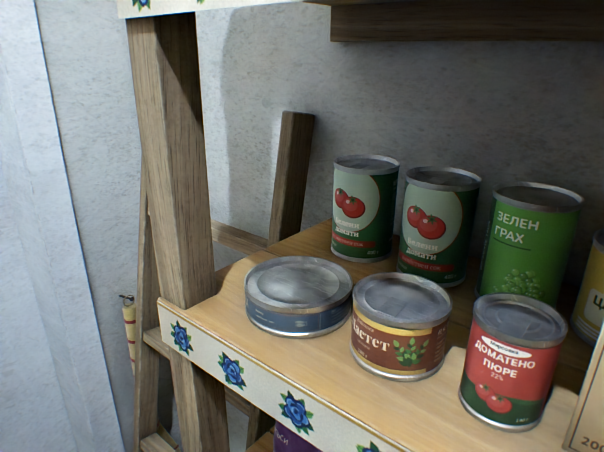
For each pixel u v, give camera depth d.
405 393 0.305
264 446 0.615
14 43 0.651
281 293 0.382
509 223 0.371
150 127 0.352
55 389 0.999
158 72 0.325
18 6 0.643
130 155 0.861
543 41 0.407
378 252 0.494
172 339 0.425
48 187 0.744
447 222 0.415
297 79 0.608
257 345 0.356
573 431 0.252
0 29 0.633
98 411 0.934
